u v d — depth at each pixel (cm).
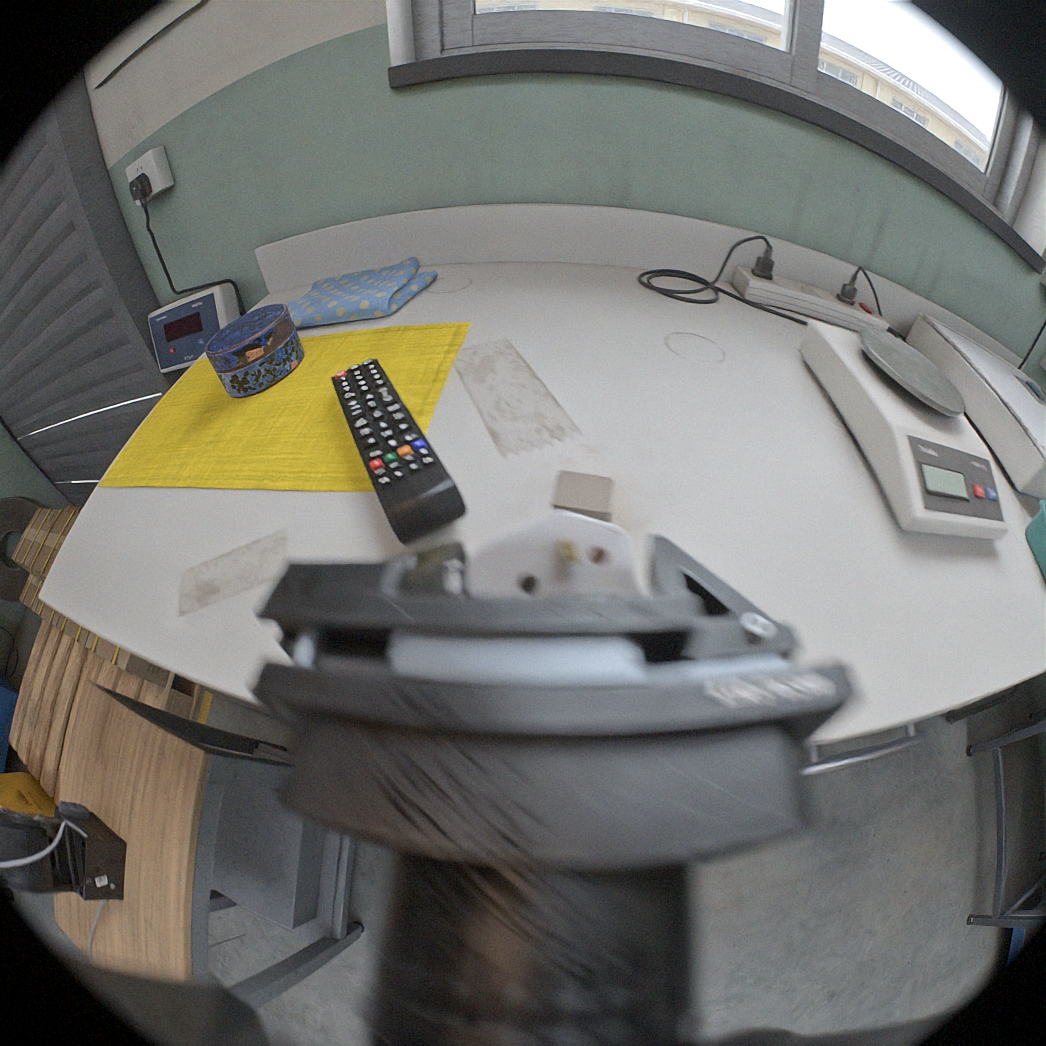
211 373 36.9
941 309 39.5
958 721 72.6
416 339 36.3
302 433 28.4
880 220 33.8
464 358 34.0
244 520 23.7
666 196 41.2
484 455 26.6
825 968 39.5
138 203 30.3
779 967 43.8
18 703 54.6
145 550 22.2
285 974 27.2
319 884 51.7
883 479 23.7
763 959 46.5
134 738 28.4
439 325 38.0
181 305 47.4
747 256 44.7
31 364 47.6
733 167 35.4
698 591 10.1
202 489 25.6
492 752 5.0
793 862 61.6
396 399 26.7
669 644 6.4
